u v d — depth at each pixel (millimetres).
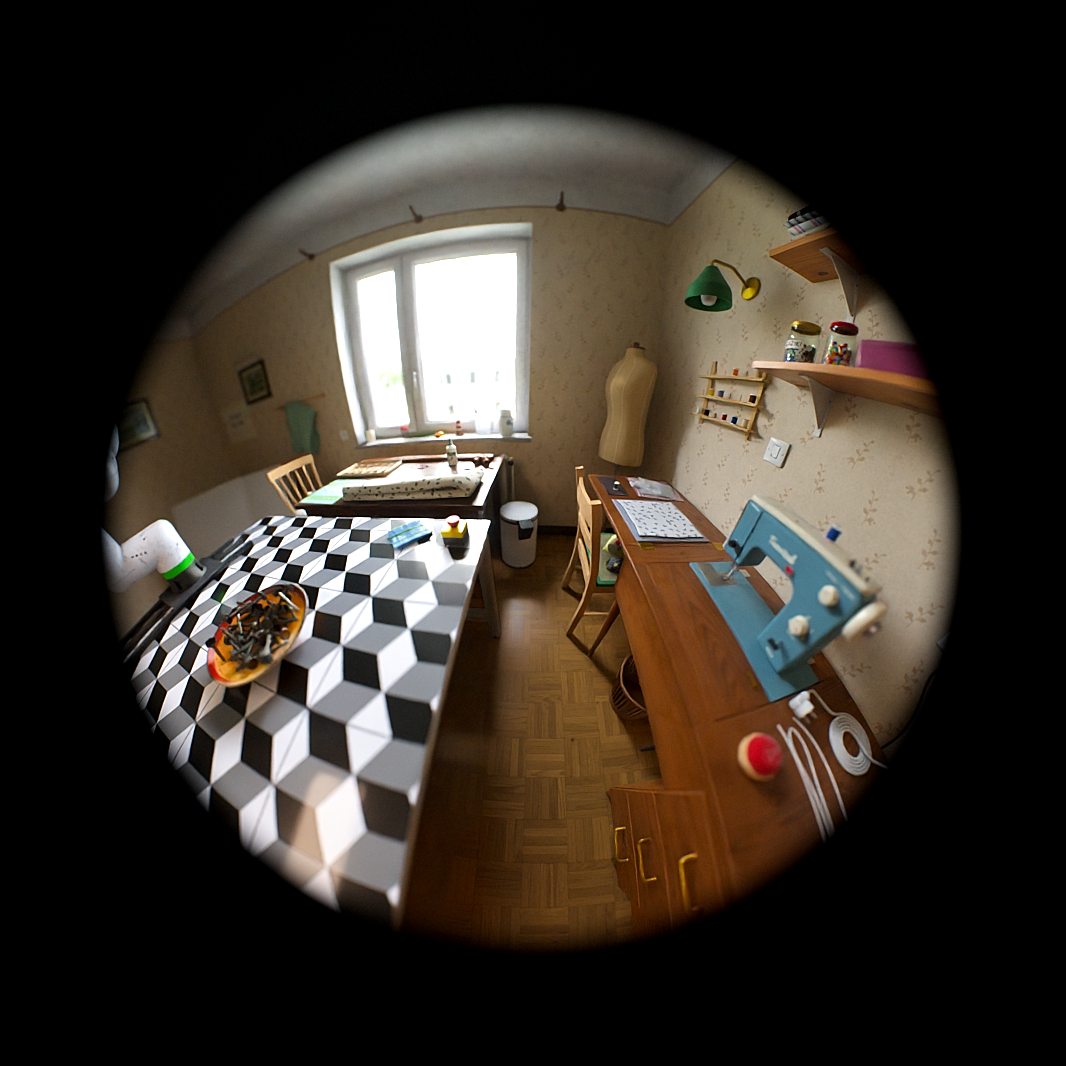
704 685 335
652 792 316
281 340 1023
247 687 261
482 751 736
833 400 312
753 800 159
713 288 435
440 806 540
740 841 118
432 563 629
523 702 924
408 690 343
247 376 1104
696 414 862
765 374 503
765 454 564
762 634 376
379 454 1634
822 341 289
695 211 486
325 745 233
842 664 277
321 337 1077
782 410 478
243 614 355
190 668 229
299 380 1231
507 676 1028
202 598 393
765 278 371
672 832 215
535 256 895
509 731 813
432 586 559
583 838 463
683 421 1035
